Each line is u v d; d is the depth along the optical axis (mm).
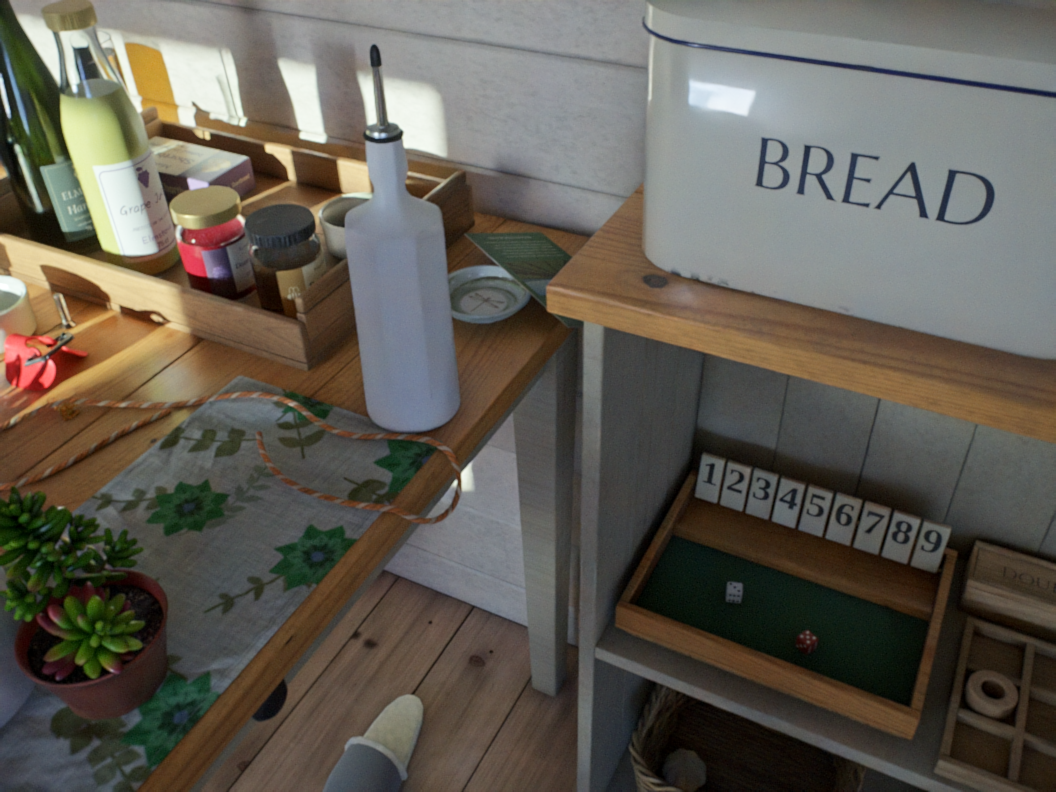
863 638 981
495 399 851
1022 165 560
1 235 1001
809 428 1084
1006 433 975
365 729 1444
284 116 1198
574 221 1085
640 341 856
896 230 618
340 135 1173
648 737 1238
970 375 616
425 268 728
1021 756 886
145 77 1271
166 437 817
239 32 1153
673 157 662
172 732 595
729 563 1063
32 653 588
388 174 698
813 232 645
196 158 1145
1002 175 568
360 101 1129
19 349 883
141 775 573
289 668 661
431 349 770
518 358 896
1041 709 924
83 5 863
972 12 554
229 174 1122
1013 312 614
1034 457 976
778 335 655
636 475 970
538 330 932
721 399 1118
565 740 1422
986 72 538
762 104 610
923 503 1070
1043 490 992
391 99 1107
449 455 790
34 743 591
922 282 630
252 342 901
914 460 1043
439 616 1608
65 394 868
